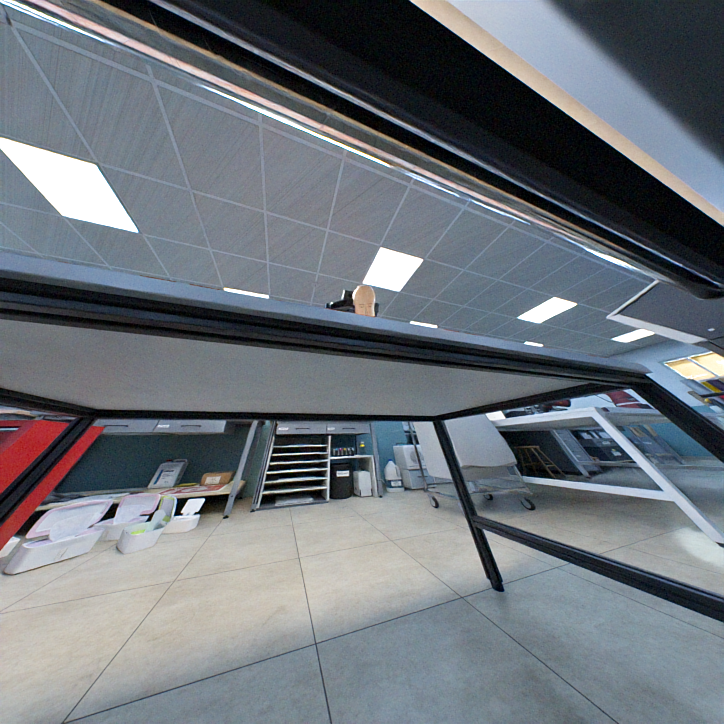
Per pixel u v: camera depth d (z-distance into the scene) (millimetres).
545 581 619
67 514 934
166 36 131
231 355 289
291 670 392
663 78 52
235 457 2038
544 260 2284
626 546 805
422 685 361
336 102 160
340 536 975
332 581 649
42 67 1060
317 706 336
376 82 141
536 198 228
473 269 2374
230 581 665
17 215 1705
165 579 686
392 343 248
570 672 374
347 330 230
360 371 366
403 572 684
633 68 51
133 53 139
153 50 136
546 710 323
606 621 477
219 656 423
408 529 1031
